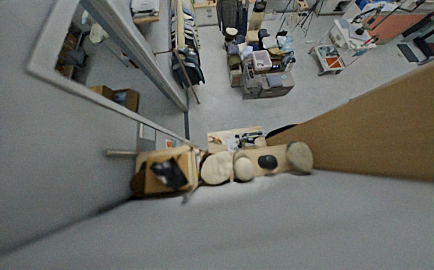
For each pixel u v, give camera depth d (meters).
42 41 0.420
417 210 0.242
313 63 3.014
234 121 2.575
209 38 3.236
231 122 2.569
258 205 0.406
